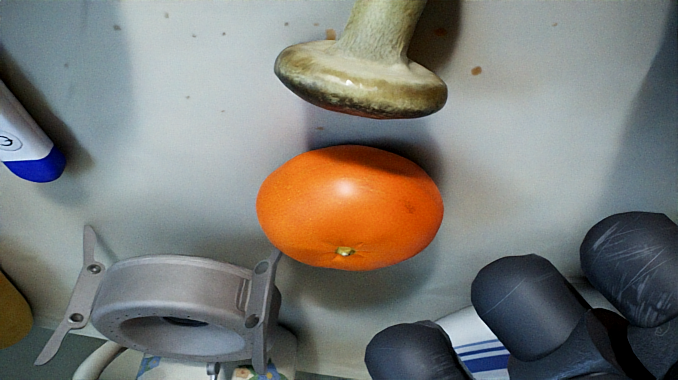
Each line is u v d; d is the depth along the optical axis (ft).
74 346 1.492
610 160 0.644
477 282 0.334
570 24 0.495
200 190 0.738
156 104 0.611
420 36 0.519
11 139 0.624
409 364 0.331
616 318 0.318
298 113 0.612
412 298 0.961
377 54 0.459
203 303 0.699
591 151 0.633
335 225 0.583
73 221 0.822
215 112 0.617
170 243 0.856
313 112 0.610
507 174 0.676
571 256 0.823
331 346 1.169
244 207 0.765
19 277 0.998
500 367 0.669
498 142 0.631
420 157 0.660
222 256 0.879
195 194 0.746
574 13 0.485
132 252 0.888
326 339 1.137
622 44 0.508
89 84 0.590
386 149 0.652
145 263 0.732
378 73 0.454
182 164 0.696
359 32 0.452
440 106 0.469
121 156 0.689
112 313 0.715
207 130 0.642
